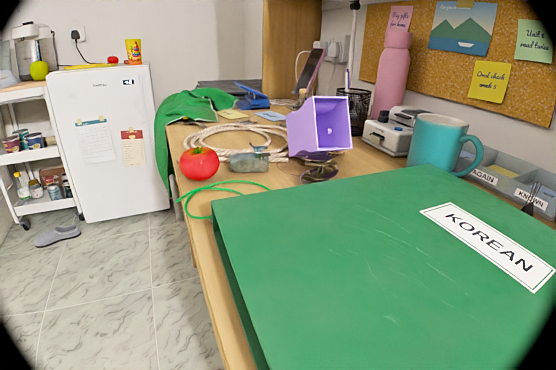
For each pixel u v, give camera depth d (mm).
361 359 132
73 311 959
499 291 169
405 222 246
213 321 197
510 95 453
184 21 1612
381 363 130
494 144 514
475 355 129
